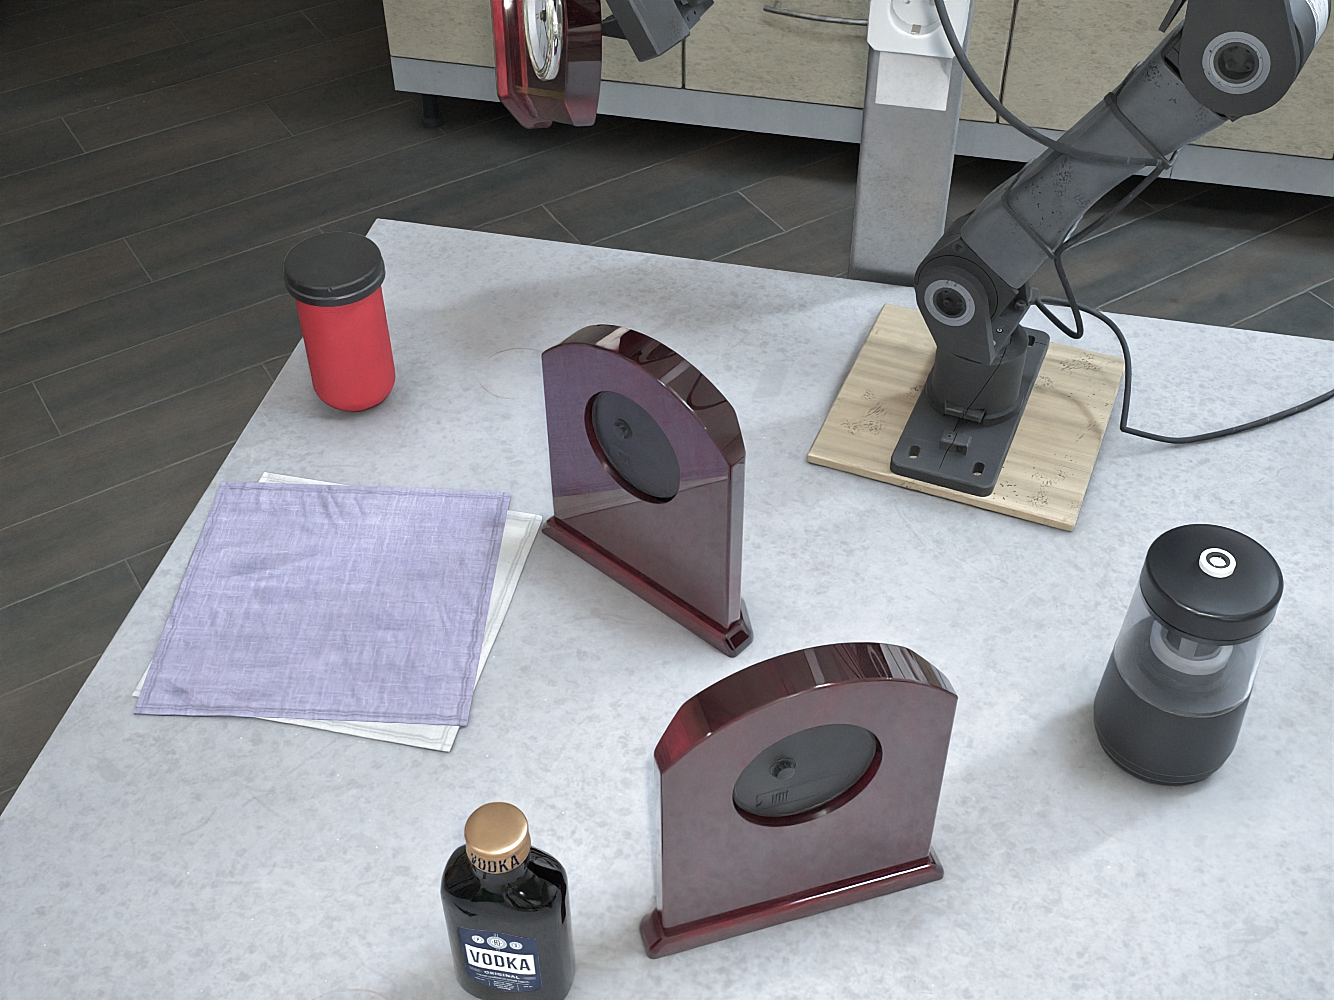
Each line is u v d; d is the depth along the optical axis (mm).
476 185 2875
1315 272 2668
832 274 2675
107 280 2677
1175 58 927
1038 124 2698
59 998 869
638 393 955
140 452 2370
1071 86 2639
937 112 1219
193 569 1094
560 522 1104
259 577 1088
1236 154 2662
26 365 2517
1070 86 2639
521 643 1047
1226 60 908
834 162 2920
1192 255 2705
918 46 1139
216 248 2740
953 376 1153
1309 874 919
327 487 1152
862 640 1047
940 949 886
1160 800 956
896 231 1300
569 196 2847
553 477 1077
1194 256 2703
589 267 1345
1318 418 1201
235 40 3261
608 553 1081
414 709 1005
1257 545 895
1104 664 1031
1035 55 2616
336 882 919
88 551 2224
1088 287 2643
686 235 2759
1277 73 888
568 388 1005
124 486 2318
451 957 884
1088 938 890
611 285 1327
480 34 2822
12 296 2646
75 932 898
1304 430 1191
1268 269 2675
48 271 2696
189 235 2769
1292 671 1026
